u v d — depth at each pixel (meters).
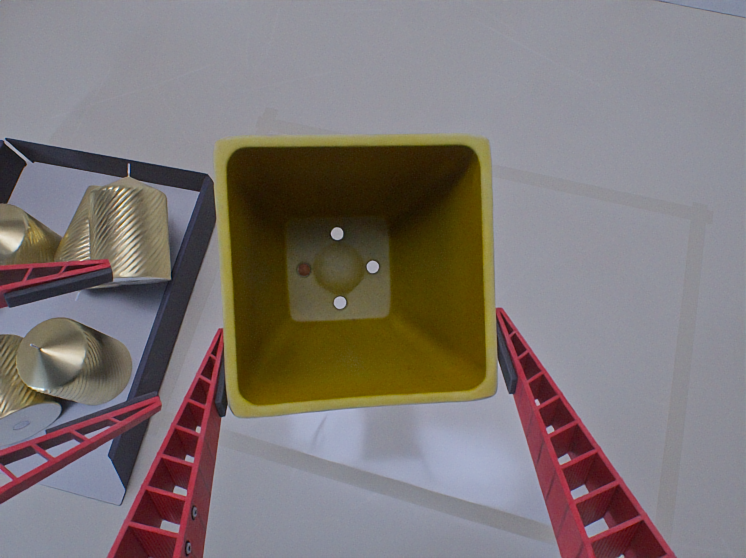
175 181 0.613
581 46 0.670
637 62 0.659
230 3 0.715
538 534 0.505
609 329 0.561
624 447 0.525
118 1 0.725
